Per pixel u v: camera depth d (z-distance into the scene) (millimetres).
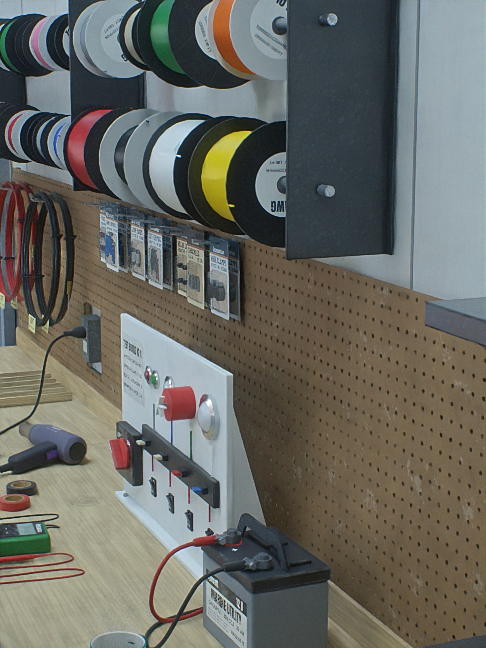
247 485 2209
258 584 1910
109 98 2920
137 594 2241
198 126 2158
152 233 2781
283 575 1927
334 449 2097
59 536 2521
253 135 1942
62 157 2996
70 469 2946
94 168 2679
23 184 3904
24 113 3504
